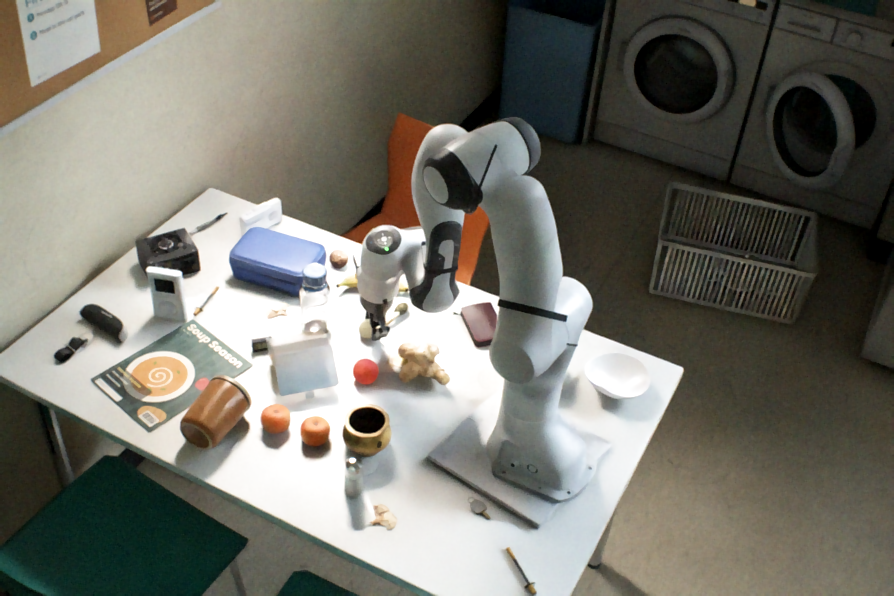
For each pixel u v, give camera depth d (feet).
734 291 11.972
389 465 6.635
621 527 9.284
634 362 7.362
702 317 11.595
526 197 5.457
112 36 7.112
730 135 13.238
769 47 12.305
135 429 6.728
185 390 7.011
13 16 6.230
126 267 7.985
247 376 7.166
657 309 11.655
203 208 8.632
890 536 9.350
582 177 13.627
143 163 8.018
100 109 7.338
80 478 7.476
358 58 10.611
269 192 9.951
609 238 12.629
